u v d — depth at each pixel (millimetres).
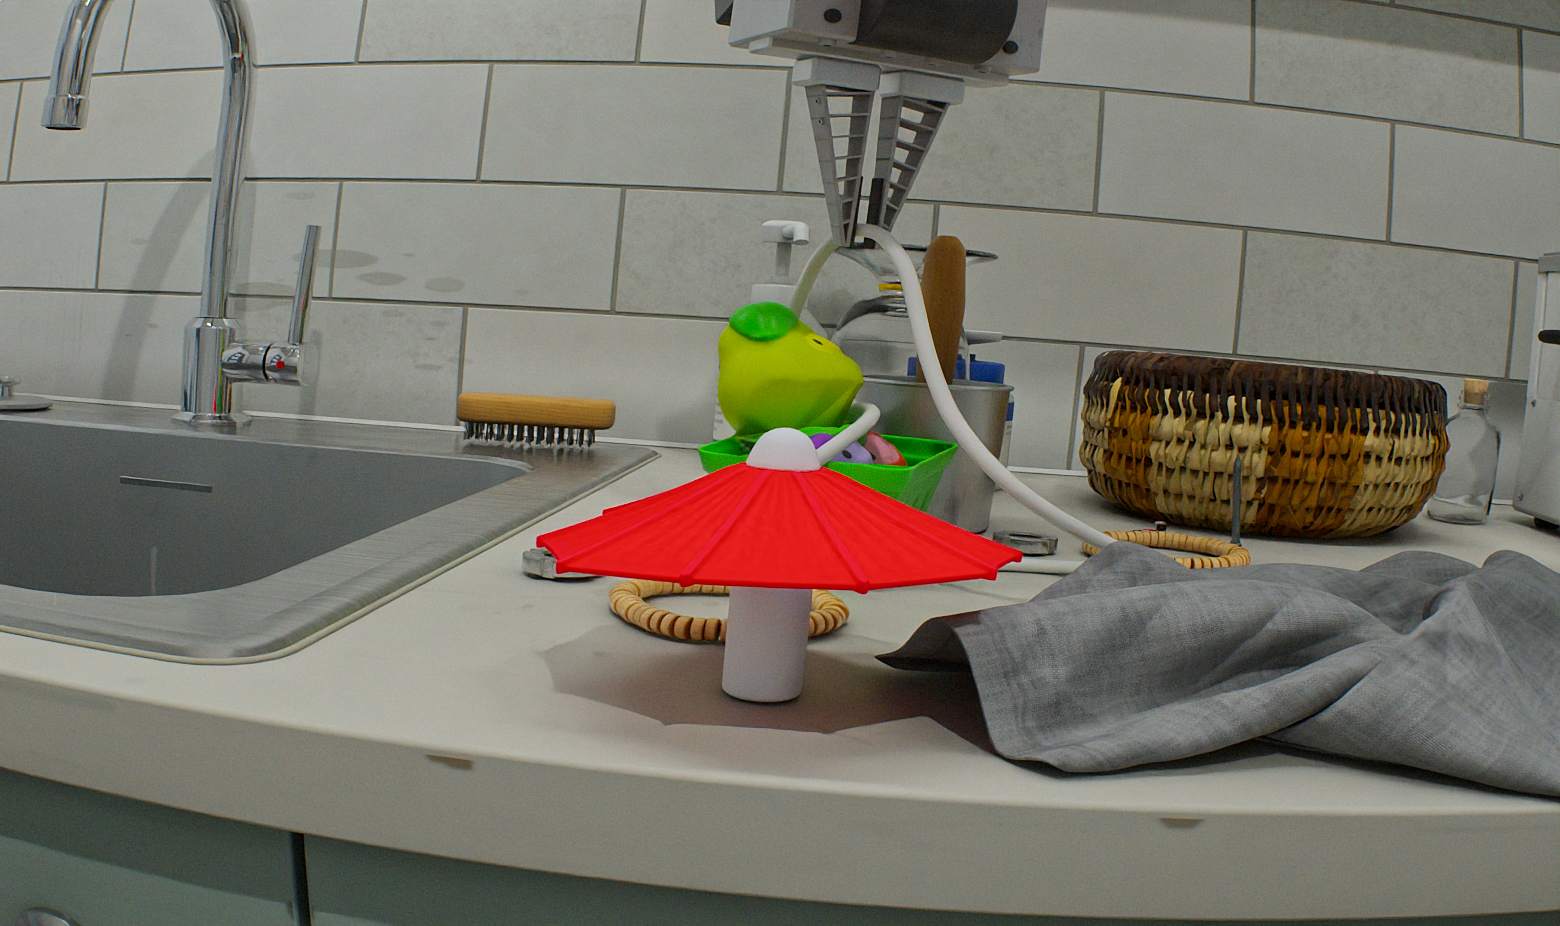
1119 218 821
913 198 833
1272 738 284
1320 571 406
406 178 868
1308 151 799
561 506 580
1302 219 805
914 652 309
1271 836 242
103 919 299
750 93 836
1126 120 811
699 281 854
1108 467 656
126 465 764
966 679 337
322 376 890
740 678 305
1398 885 240
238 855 291
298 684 290
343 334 885
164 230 892
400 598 386
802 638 306
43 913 298
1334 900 242
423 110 861
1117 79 808
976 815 248
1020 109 818
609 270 860
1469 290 796
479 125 858
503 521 517
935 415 558
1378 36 783
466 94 857
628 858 257
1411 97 786
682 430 866
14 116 898
